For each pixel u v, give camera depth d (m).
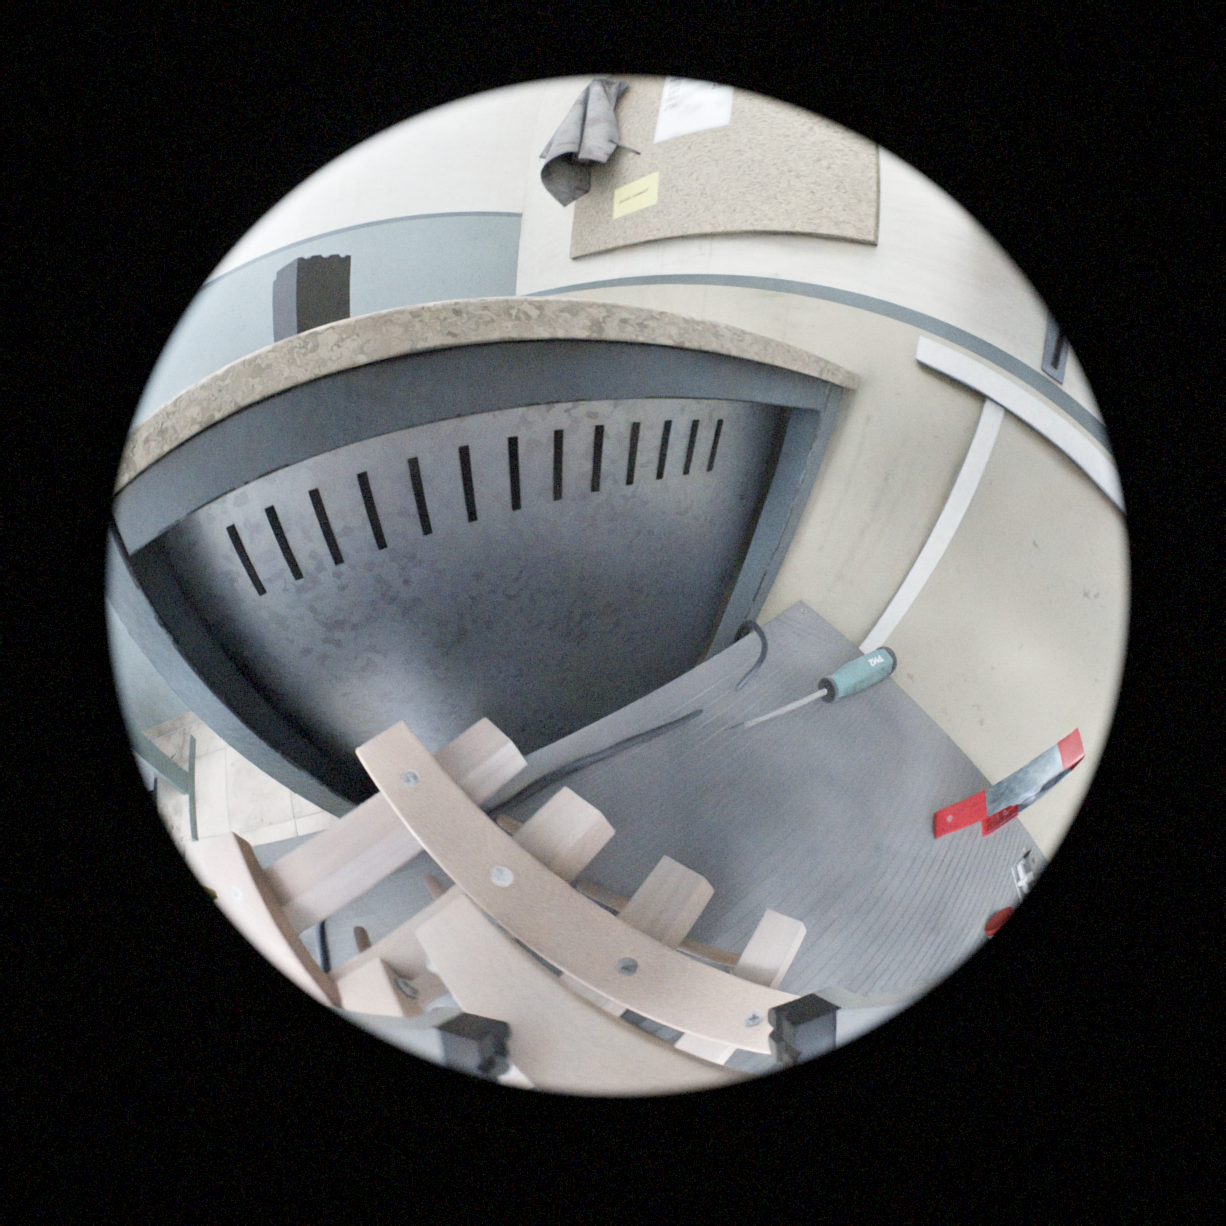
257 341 0.413
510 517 0.227
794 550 0.405
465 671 0.287
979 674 0.223
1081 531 0.100
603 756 0.233
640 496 0.283
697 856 0.188
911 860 0.160
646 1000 0.052
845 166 0.105
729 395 0.198
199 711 0.091
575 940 0.070
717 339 0.151
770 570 0.392
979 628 0.220
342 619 0.189
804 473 0.308
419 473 0.172
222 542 0.109
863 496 0.305
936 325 0.162
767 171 0.172
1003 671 0.196
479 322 0.095
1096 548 0.086
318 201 0.236
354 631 0.200
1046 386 0.091
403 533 0.187
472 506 0.204
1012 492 0.162
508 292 0.775
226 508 0.103
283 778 0.155
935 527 0.238
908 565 0.281
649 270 0.408
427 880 0.103
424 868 0.159
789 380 0.219
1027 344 0.089
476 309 0.091
